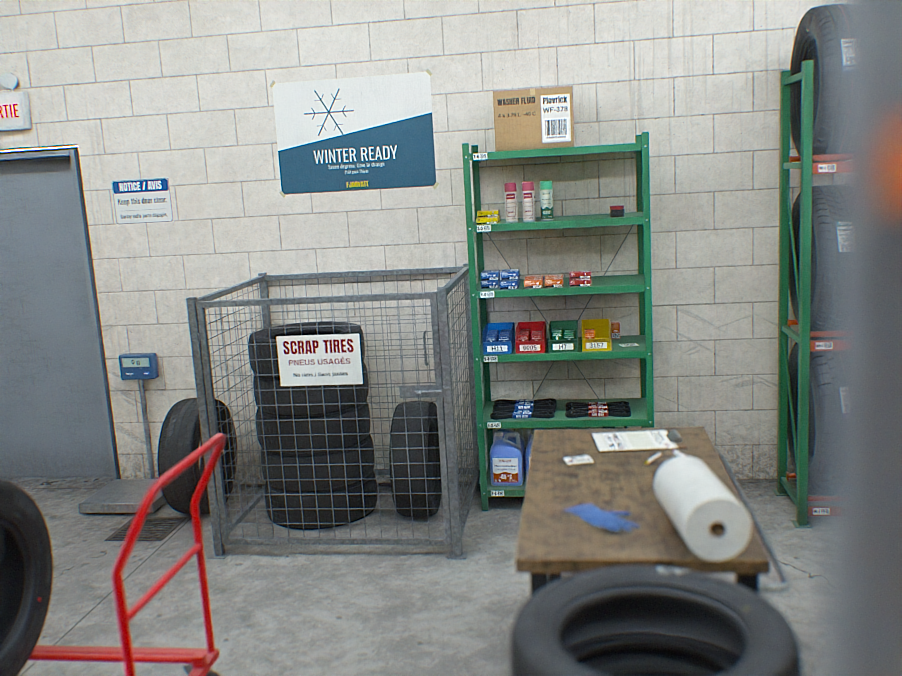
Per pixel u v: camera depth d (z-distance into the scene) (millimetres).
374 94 4999
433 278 5149
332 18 4955
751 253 4888
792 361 4703
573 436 3424
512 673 1972
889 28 373
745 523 2282
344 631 3675
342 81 5010
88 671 3485
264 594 4047
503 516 4789
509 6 4818
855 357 399
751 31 4680
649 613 2291
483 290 4674
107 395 5581
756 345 4975
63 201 5517
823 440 4204
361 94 5009
